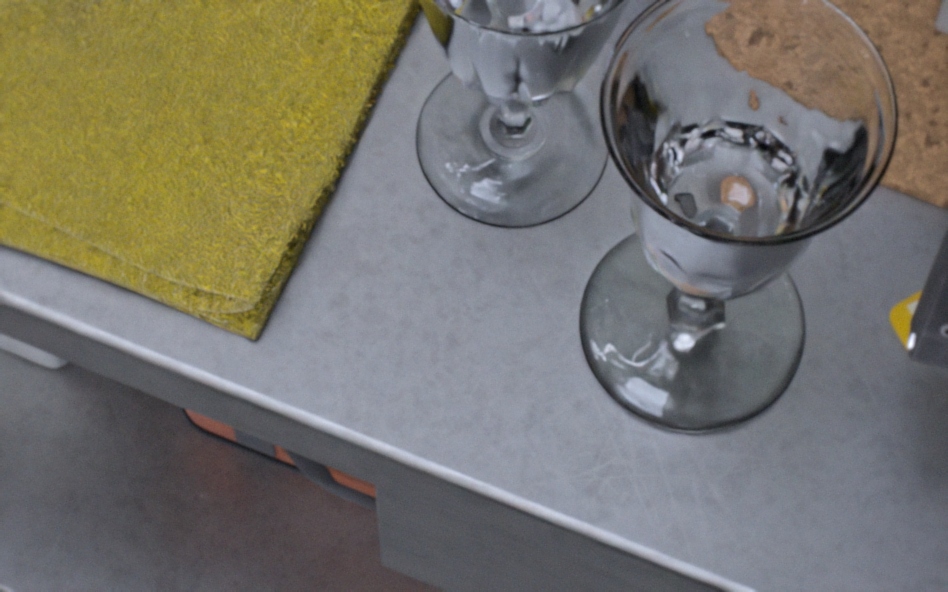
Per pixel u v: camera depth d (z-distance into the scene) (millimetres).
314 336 790
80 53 819
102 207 795
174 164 803
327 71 814
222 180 800
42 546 1449
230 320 785
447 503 794
